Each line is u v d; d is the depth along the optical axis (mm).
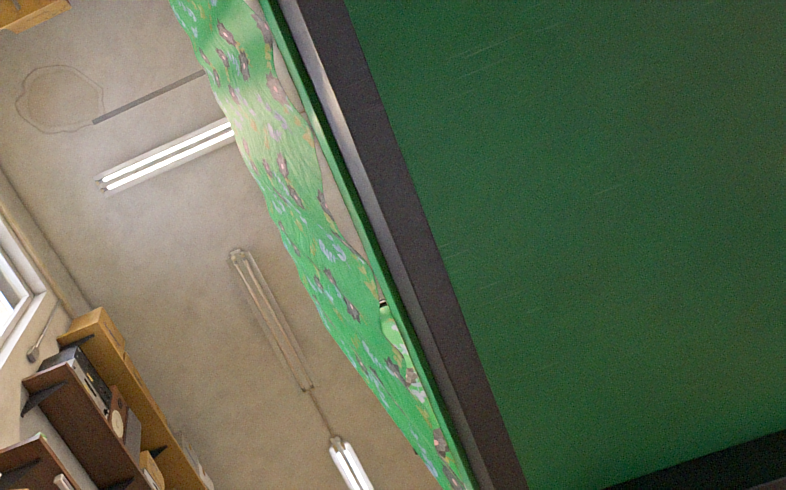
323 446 3039
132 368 2276
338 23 369
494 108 436
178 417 2961
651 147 448
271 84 487
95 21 2335
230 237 2648
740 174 457
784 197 464
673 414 530
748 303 495
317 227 663
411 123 438
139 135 2488
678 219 468
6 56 2371
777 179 459
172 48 2375
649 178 456
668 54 426
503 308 491
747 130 446
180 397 2922
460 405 467
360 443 3038
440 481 675
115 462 1794
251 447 3031
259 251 2674
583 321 497
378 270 486
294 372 2785
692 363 513
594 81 431
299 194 605
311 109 438
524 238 471
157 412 2253
